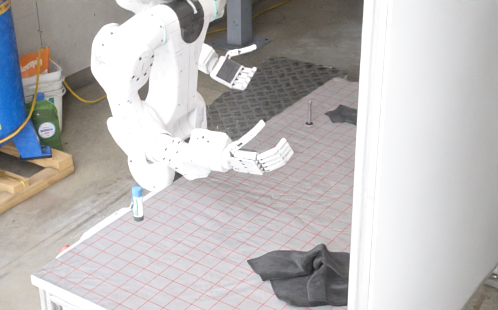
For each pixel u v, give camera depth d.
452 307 1.938
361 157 1.415
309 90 4.669
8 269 3.413
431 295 1.792
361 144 1.406
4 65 3.681
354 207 1.463
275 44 5.576
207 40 5.650
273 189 2.459
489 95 1.774
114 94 2.402
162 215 2.341
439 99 1.545
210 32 5.757
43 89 4.299
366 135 1.402
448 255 1.820
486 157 1.867
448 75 1.551
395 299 1.618
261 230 2.271
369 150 1.412
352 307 1.550
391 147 1.419
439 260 1.779
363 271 1.504
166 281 2.078
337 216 2.330
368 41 1.326
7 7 3.656
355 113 2.860
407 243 1.597
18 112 3.827
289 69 4.891
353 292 1.536
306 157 2.628
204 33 2.548
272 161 2.197
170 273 2.106
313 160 2.611
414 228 1.608
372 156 1.402
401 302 1.650
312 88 4.684
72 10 4.773
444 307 1.888
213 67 2.853
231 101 4.610
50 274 2.109
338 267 2.052
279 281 2.066
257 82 4.780
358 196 1.449
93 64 2.370
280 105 4.543
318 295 1.985
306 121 2.850
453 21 1.503
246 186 2.475
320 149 2.674
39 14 4.582
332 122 2.835
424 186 1.596
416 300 1.721
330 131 2.784
